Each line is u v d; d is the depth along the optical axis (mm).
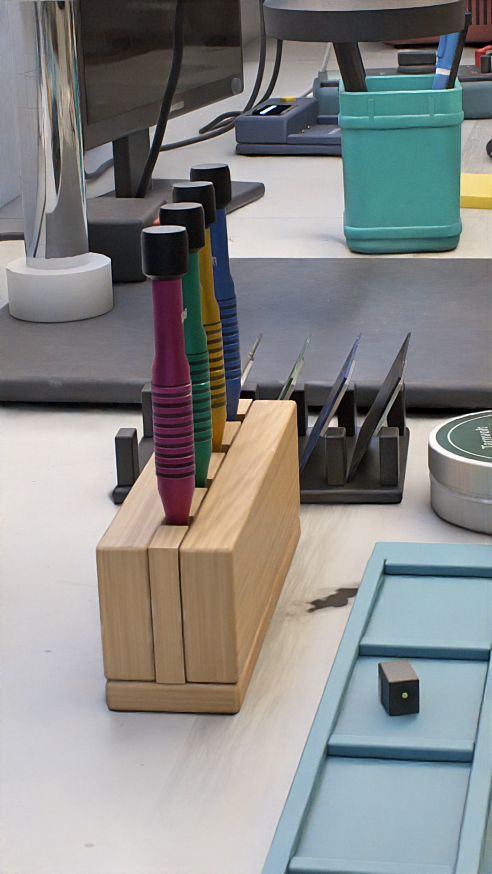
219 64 1313
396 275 1007
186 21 1258
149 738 550
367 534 697
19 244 1195
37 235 941
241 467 612
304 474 744
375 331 902
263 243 1169
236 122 1455
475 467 685
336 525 707
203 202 607
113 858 487
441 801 502
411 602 628
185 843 493
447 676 574
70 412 854
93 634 622
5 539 707
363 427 777
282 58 2030
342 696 557
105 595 555
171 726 557
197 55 1278
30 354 888
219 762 534
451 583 642
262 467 611
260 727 554
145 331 919
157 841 495
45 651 610
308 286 992
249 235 1192
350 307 947
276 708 565
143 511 577
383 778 516
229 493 590
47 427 834
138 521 569
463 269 1014
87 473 774
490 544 682
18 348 899
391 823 492
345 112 1101
